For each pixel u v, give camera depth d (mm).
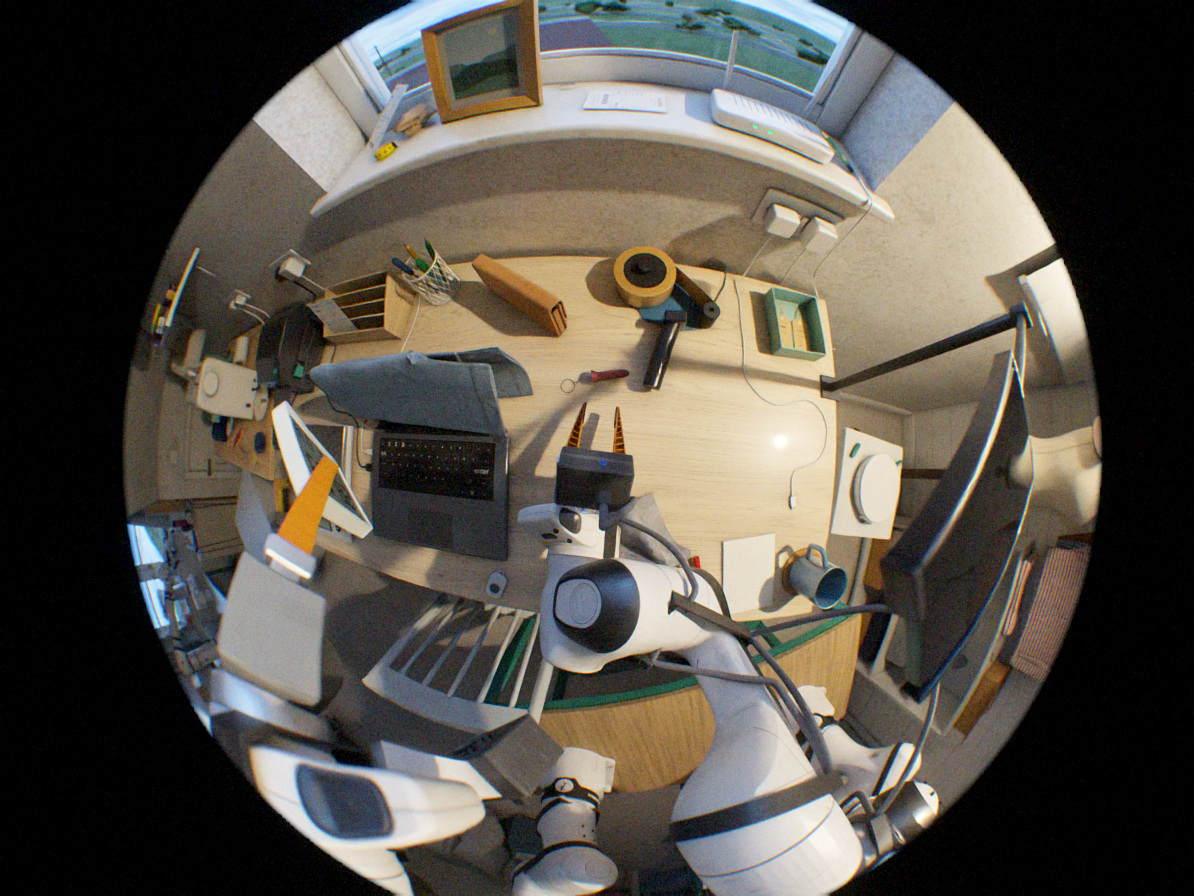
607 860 144
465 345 517
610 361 513
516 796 72
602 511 239
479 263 418
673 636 248
